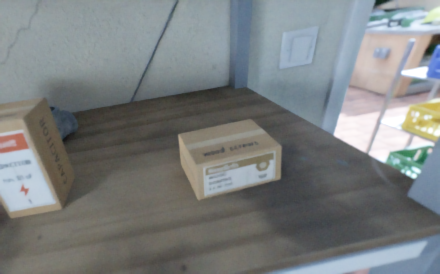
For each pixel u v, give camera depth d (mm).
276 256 169
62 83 467
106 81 481
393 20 2785
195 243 185
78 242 199
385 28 2843
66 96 480
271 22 485
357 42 528
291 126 331
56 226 218
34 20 410
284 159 266
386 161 1578
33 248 200
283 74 546
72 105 491
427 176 188
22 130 192
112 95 497
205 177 214
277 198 216
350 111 2656
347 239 175
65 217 227
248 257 170
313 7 487
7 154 201
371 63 3020
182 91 521
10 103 231
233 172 220
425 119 1344
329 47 536
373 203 201
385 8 5551
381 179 224
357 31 514
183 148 248
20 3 395
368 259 181
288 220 194
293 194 218
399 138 2107
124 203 234
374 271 251
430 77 1292
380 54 2856
